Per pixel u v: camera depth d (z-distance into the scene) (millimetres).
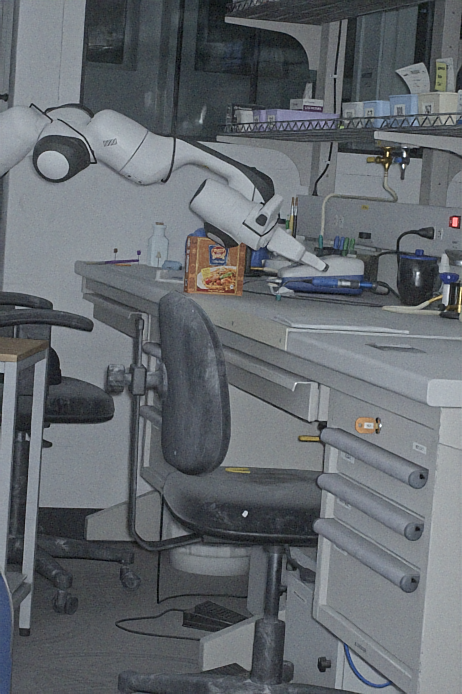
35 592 4678
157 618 4495
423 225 4363
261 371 3378
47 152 3760
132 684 3570
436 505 2617
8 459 3835
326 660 3609
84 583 4821
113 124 3781
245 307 3651
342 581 3017
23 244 5209
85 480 5335
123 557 4755
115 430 5342
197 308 3222
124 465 5361
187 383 3219
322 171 5286
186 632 4377
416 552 2702
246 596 4764
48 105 5184
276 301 3913
